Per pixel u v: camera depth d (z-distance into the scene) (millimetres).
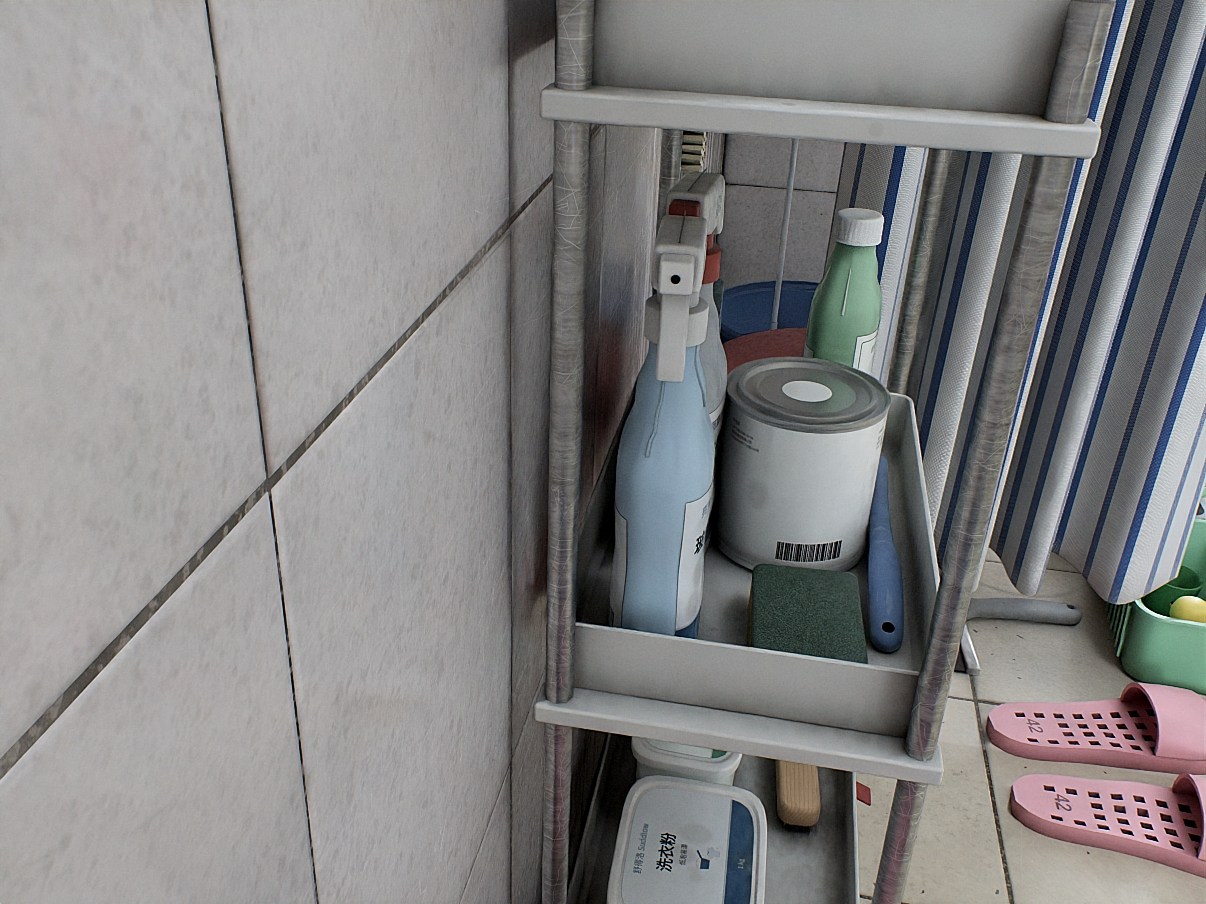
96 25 203
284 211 285
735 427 716
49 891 222
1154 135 909
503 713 630
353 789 391
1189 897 1024
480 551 532
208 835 286
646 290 1057
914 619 703
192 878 280
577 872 870
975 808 1107
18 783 208
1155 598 1392
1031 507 1121
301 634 329
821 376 751
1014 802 1094
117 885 246
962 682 1276
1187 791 1108
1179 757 1151
